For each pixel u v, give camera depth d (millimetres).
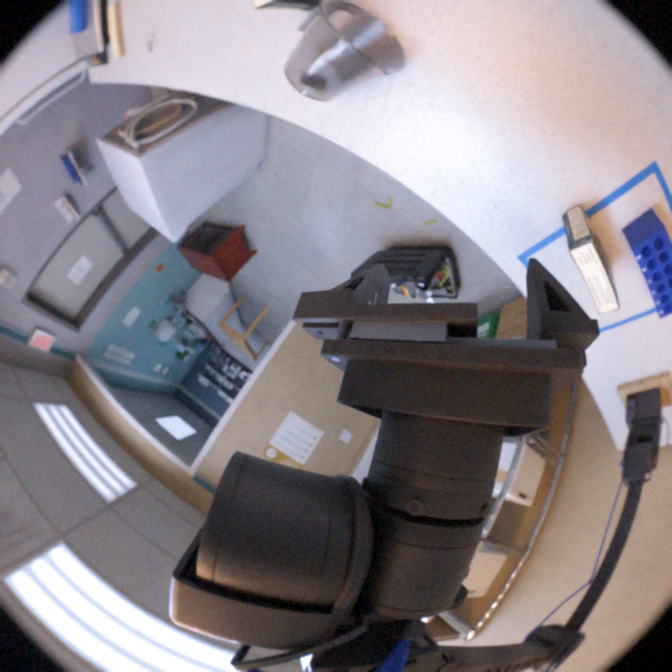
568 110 99
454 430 73
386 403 86
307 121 295
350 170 1241
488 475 68
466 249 1264
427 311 89
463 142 219
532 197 218
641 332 194
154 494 1582
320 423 2508
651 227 92
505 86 127
